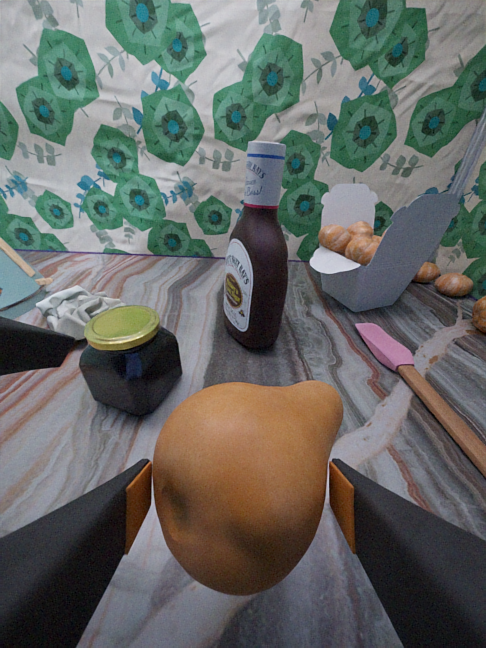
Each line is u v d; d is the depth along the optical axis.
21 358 0.118
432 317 0.434
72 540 0.055
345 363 0.330
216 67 0.456
